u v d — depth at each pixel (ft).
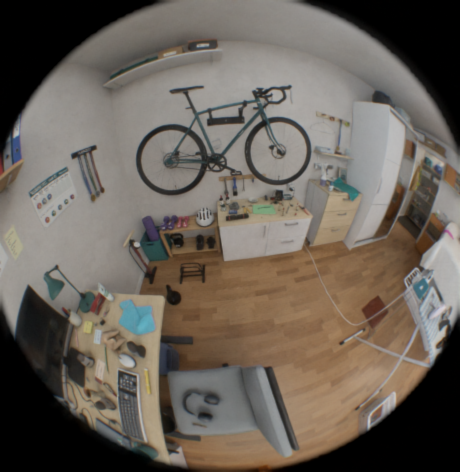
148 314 1.876
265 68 2.681
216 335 3.592
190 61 2.249
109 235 3.564
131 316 1.799
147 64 1.717
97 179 2.894
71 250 2.011
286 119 3.265
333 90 2.918
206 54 1.970
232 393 1.443
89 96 1.486
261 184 5.493
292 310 4.002
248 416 1.042
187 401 1.290
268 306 4.222
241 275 5.250
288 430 0.341
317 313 3.756
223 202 5.361
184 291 4.803
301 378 2.275
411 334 1.468
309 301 4.142
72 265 1.973
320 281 4.664
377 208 4.346
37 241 1.018
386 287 3.645
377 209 4.382
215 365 2.870
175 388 1.470
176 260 5.960
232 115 3.817
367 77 1.595
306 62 2.284
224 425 0.881
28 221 0.774
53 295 0.807
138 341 1.521
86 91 1.249
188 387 1.520
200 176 4.310
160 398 1.845
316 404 1.447
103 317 1.711
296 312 3.926
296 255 5.772
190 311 4.211
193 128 3.965
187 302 4.467
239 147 4.544
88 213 2.682
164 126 3.104
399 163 2.923
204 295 4.675
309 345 3.013
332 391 1.617
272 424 0.440
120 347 1.370
